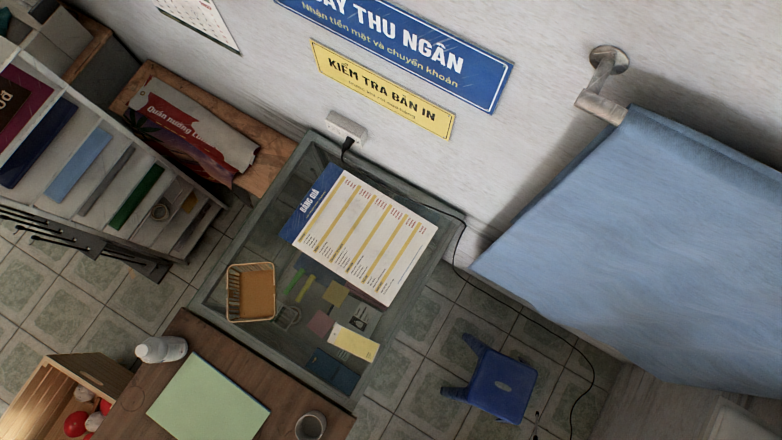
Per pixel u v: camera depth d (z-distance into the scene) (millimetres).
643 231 778
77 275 2355
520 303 2292
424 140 1164
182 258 2291
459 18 696
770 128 569
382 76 980
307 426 1336
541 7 594
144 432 1338
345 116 1313
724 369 1189
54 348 2269
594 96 583
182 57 1669
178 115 1870
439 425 2172
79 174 1514
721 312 894
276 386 1366
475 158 1097
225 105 1897
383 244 1467
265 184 1813
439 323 2285
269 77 1366
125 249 1948
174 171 1862
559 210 882
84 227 1568
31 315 2308
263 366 1380
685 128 561
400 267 1448
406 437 2160
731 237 655
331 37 956
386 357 2248
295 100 1422
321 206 1498
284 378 1371
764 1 443
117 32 1851
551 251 1129
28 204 1329
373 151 1452
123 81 2044
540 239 1086
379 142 1351
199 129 1853
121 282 2345
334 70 1074
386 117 1165
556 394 2202
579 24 585
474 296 2316
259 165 1833
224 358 1386
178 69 1849
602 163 663
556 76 694
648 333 1297
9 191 1339
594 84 591
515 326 2279
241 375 1374
